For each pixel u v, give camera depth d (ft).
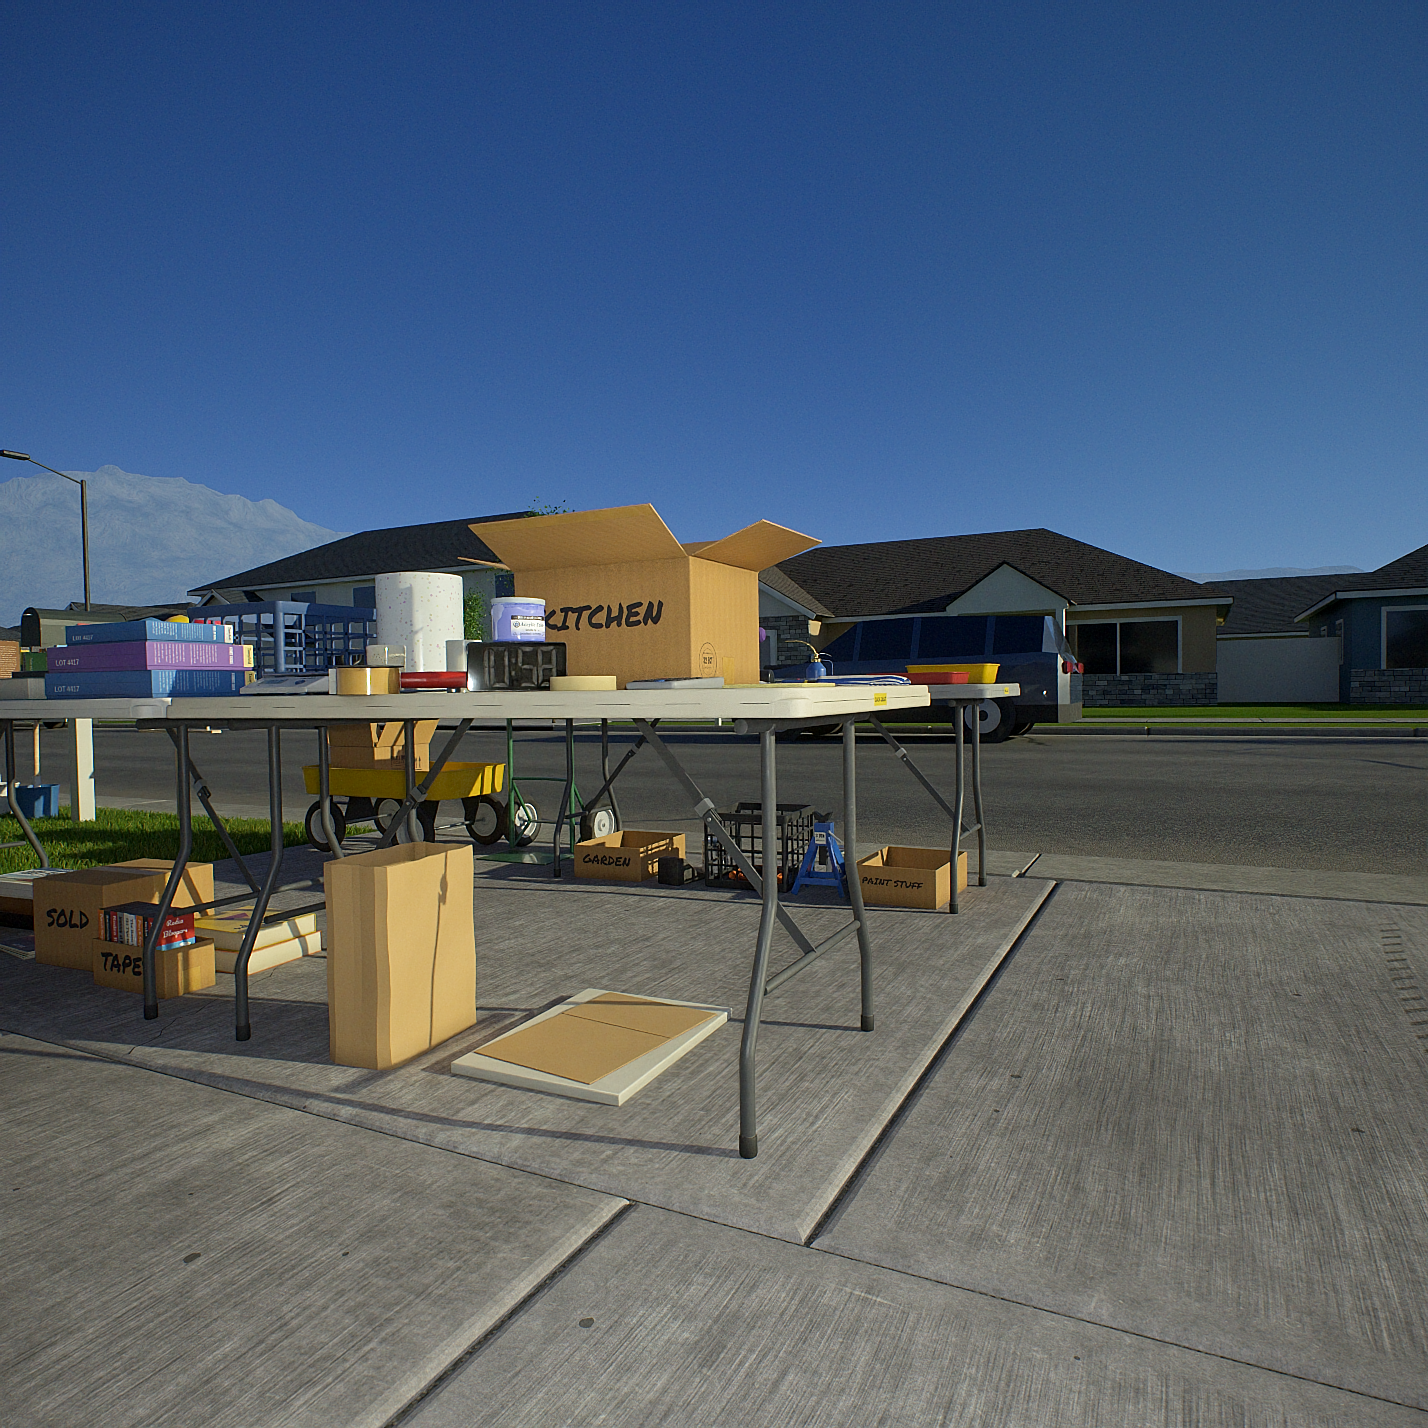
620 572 5.864
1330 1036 6.459
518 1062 6.041
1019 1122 5.277
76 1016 7.287
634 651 5.838
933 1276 3.966
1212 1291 3.783
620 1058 6.079
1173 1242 4.120
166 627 7.148
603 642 5.938
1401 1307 3.663
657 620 5.753
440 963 6.599
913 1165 4.824
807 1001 7.371
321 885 12.158
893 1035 6.623
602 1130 5.266
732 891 11.402
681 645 5.688
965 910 10.247
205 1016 7.244
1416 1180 4.588
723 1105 5.557
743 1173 4.773
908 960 8.423
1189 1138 5.056
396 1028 6.202
